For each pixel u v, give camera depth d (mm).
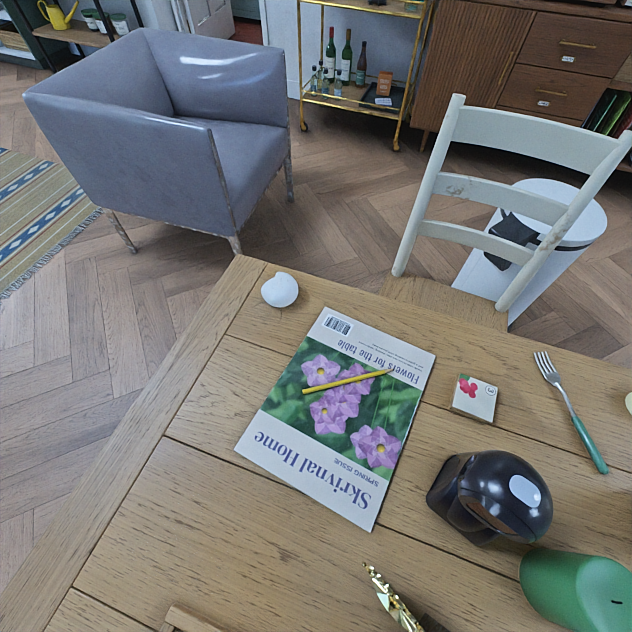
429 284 993
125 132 1021
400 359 518
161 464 431
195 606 355
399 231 1782
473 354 533
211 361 514
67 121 1052
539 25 1498
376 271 1619
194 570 371
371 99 2145
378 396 484
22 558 966
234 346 529
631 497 425
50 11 2417
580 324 1478
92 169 1198
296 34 2248
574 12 1438
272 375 504
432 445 453
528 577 359
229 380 497
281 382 491
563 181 2077
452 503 373
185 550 381
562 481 433
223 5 3049
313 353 520
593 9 1421
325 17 2118
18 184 1905
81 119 1030
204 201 1173
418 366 512
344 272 1610
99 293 1500
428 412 479
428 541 393
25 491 1060
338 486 417
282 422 459
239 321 556
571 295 1569
